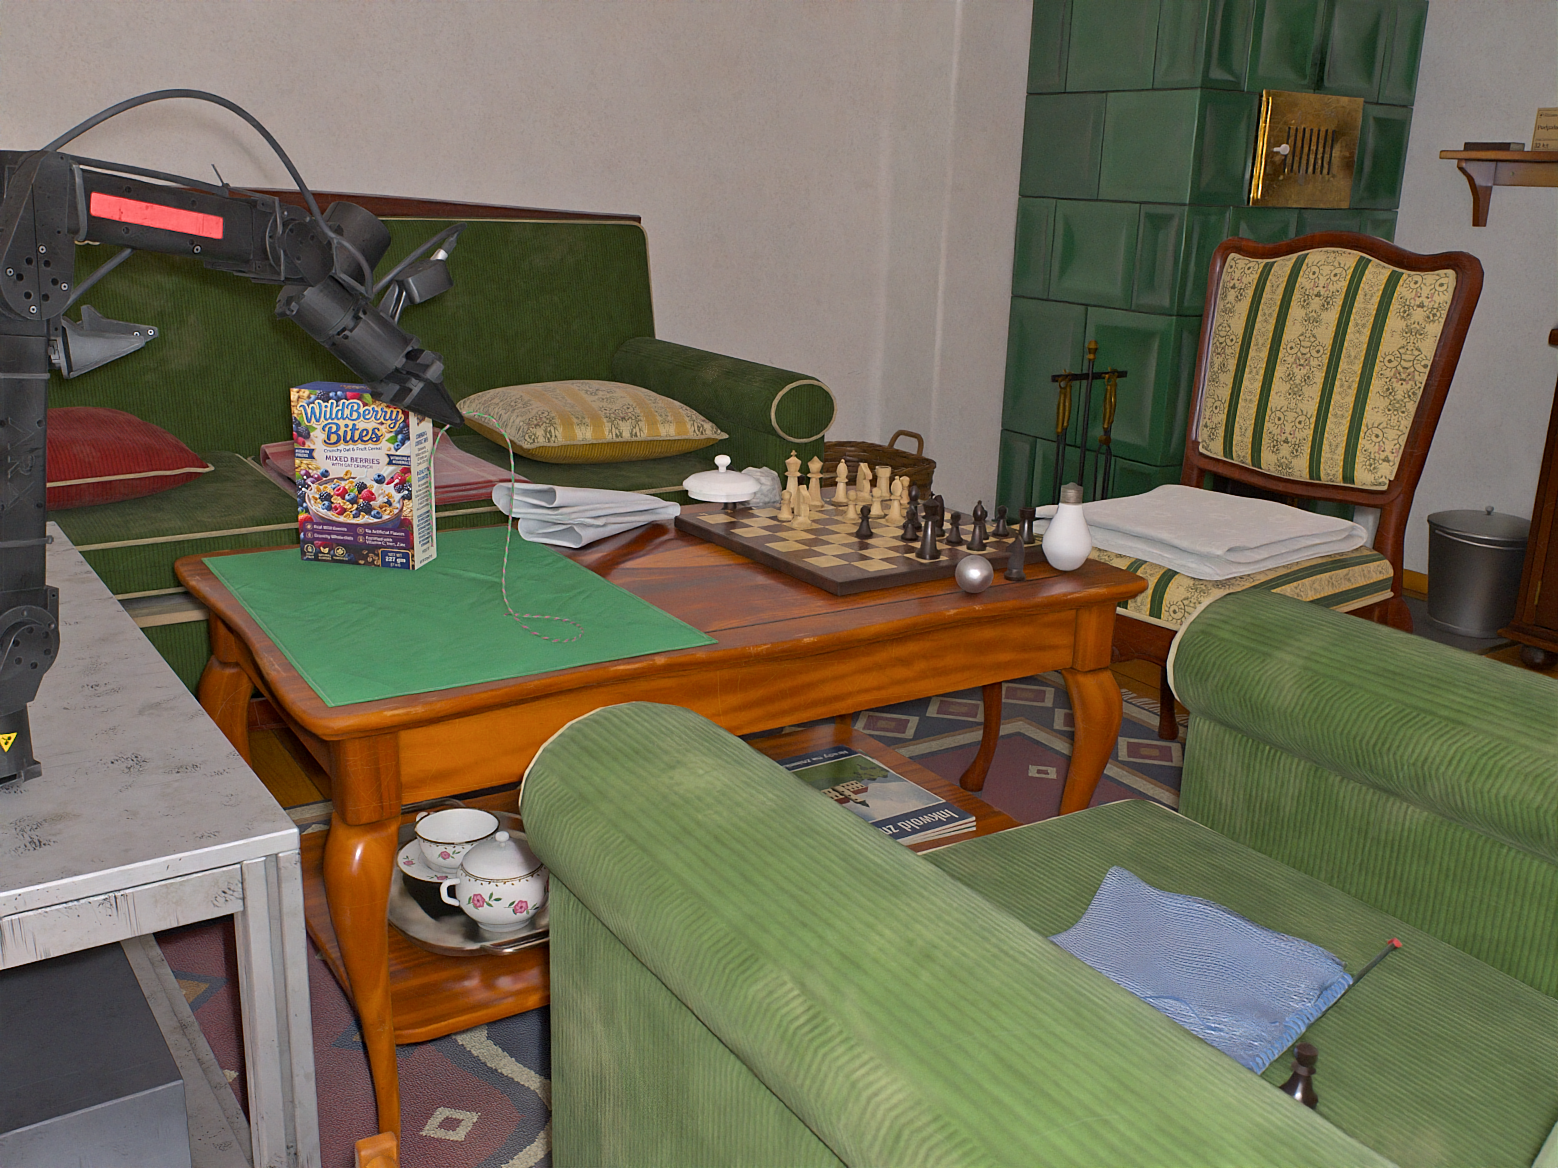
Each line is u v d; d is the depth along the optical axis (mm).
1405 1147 820
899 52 3568
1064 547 1702
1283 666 1205
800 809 824
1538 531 3057
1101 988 659
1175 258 3175
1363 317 2181
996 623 1650
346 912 1265
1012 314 3640
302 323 1281
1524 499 3453
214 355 2685
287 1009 1047
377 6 2907
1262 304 2319
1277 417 2293
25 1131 1101
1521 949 1062
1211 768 1293
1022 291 3599
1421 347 2122
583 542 1757
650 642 1422
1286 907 1103
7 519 1031
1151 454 3306
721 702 1467
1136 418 3344
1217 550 1957
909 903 722
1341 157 3346
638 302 3167
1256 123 3194
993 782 2417
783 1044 697
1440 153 3363
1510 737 1048
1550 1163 422
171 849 977
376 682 1288
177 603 2148
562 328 3061
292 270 1225
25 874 936
